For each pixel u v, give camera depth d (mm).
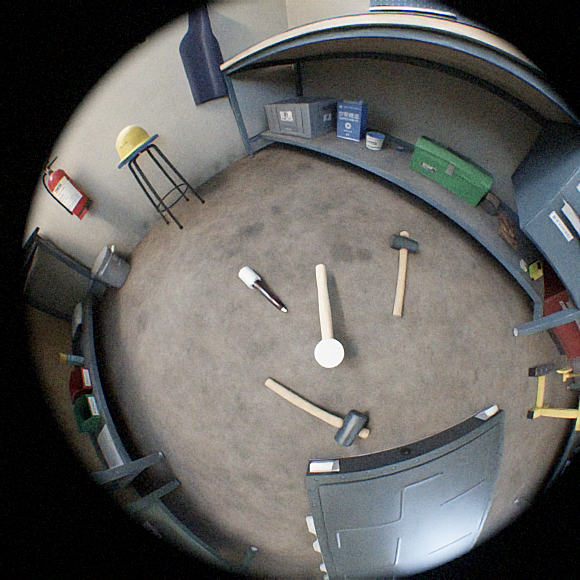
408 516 182
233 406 480
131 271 759
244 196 924
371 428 444
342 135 894
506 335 520
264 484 339
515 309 565
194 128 695
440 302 614
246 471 361
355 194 879
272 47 254
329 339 460
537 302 422
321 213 820
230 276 695
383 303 625
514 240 527
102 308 643
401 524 164
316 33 170
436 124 628
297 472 373
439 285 644
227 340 583
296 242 751
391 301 627
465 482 207
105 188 412
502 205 631
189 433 407
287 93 939
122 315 623
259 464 382
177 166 806
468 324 566
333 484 287
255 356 560
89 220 396
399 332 578
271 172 1023
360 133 828
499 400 402
